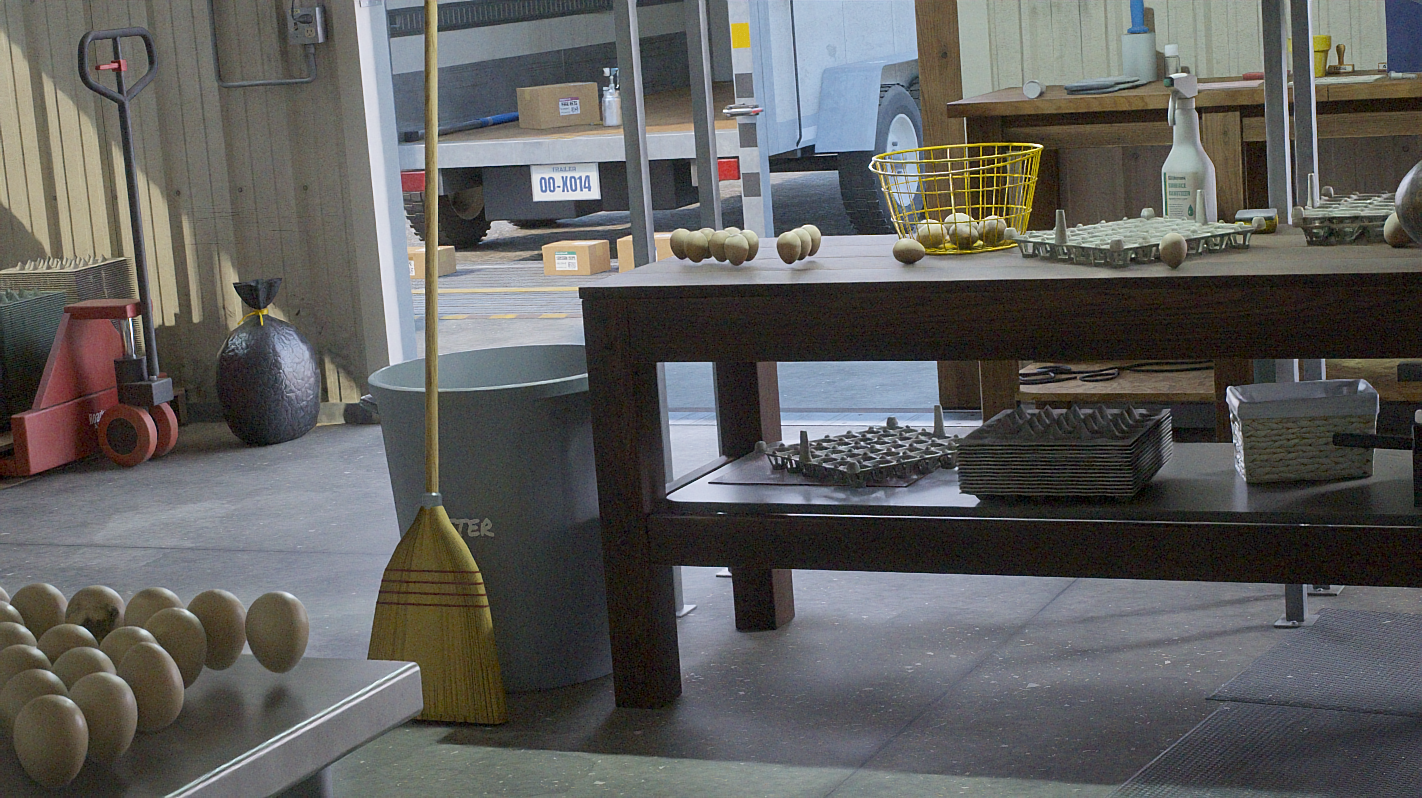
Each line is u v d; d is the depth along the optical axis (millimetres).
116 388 7690
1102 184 6926
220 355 7699
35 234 8350
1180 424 6938
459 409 4797
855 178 11384
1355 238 4486
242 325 7725
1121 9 6819
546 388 4790
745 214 10847
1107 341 4280
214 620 1825
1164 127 6345
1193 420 6921
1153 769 4192
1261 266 4246
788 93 11047
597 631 4954
